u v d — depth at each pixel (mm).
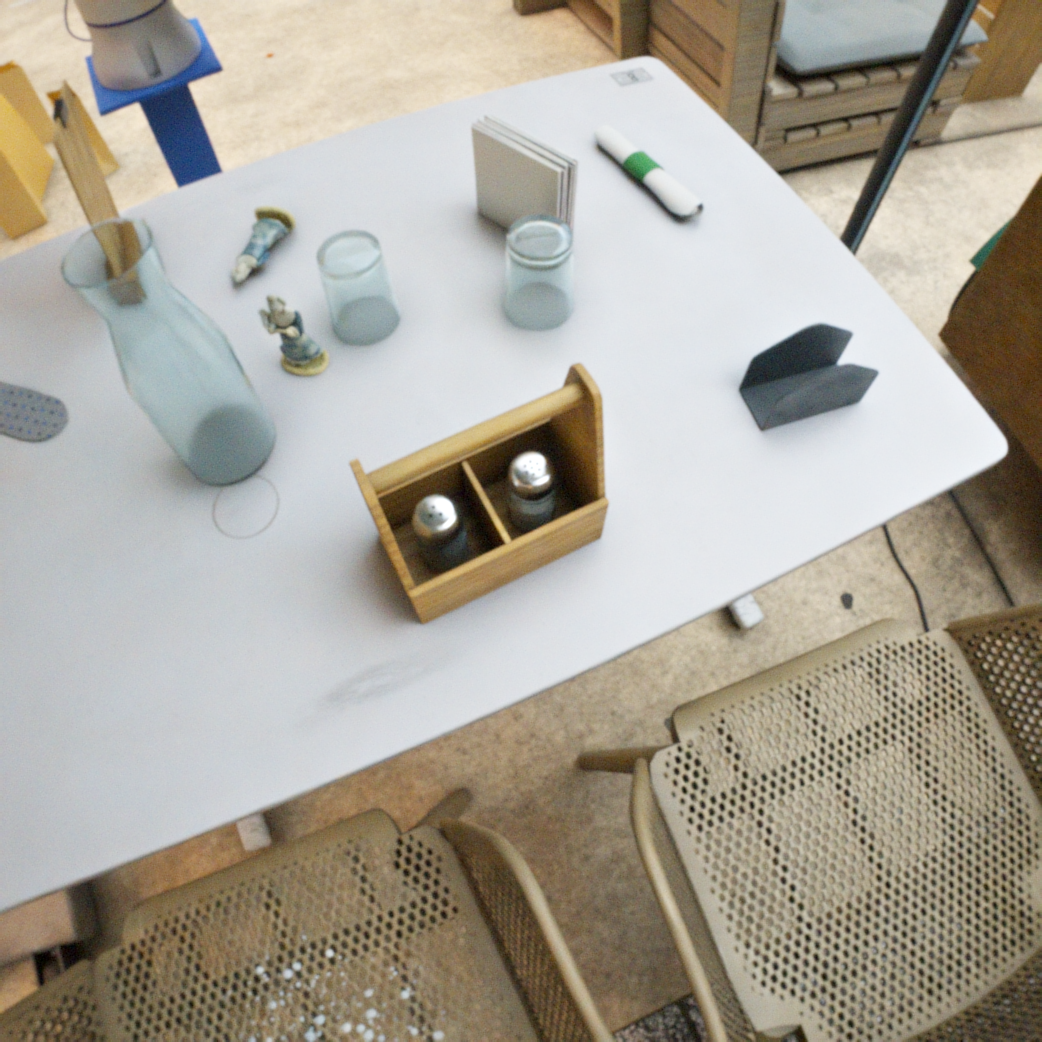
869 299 743
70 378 694
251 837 1087
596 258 760
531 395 680
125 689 553
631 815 585
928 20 1630
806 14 1613
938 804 746
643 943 1068
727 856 727
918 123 992
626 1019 1015
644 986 1038
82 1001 629
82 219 1808
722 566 605
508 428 470
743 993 663
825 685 1255
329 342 709
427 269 752
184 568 601
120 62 1032
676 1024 1008
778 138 1727
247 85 2078
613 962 1055
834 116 1731
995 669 1261
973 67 1736
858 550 1372
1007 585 1337
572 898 1101
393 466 455
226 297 739
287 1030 646
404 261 758
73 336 720
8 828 499
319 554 608
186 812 512
